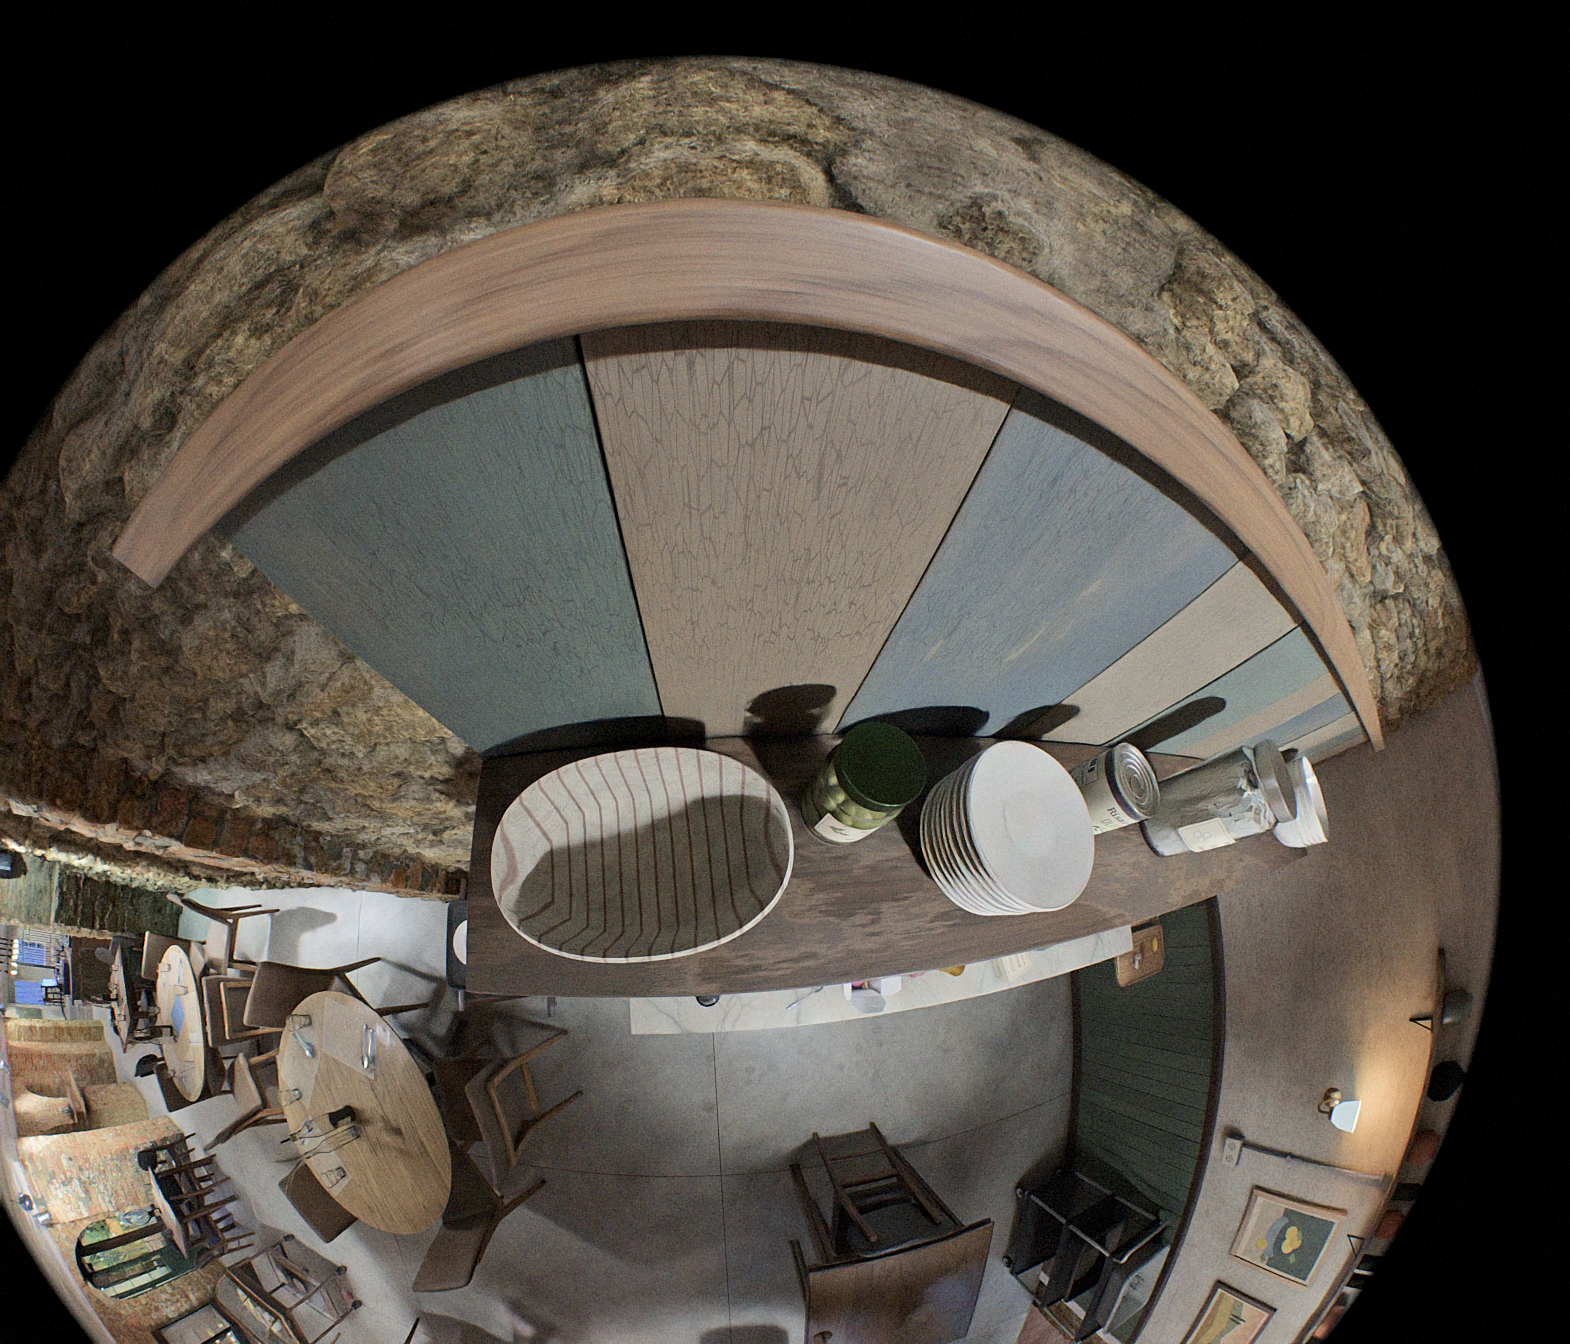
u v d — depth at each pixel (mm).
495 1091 1072
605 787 295
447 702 248
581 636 206
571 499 119
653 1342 1206
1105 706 261
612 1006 1792
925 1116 1594
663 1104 1663
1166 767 334
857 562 156
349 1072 1014
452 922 1132
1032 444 76
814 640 218
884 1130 1588
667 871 306
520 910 250
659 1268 1391
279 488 62
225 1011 1072
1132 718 273
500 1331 1166
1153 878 297
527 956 297
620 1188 1536
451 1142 1214
